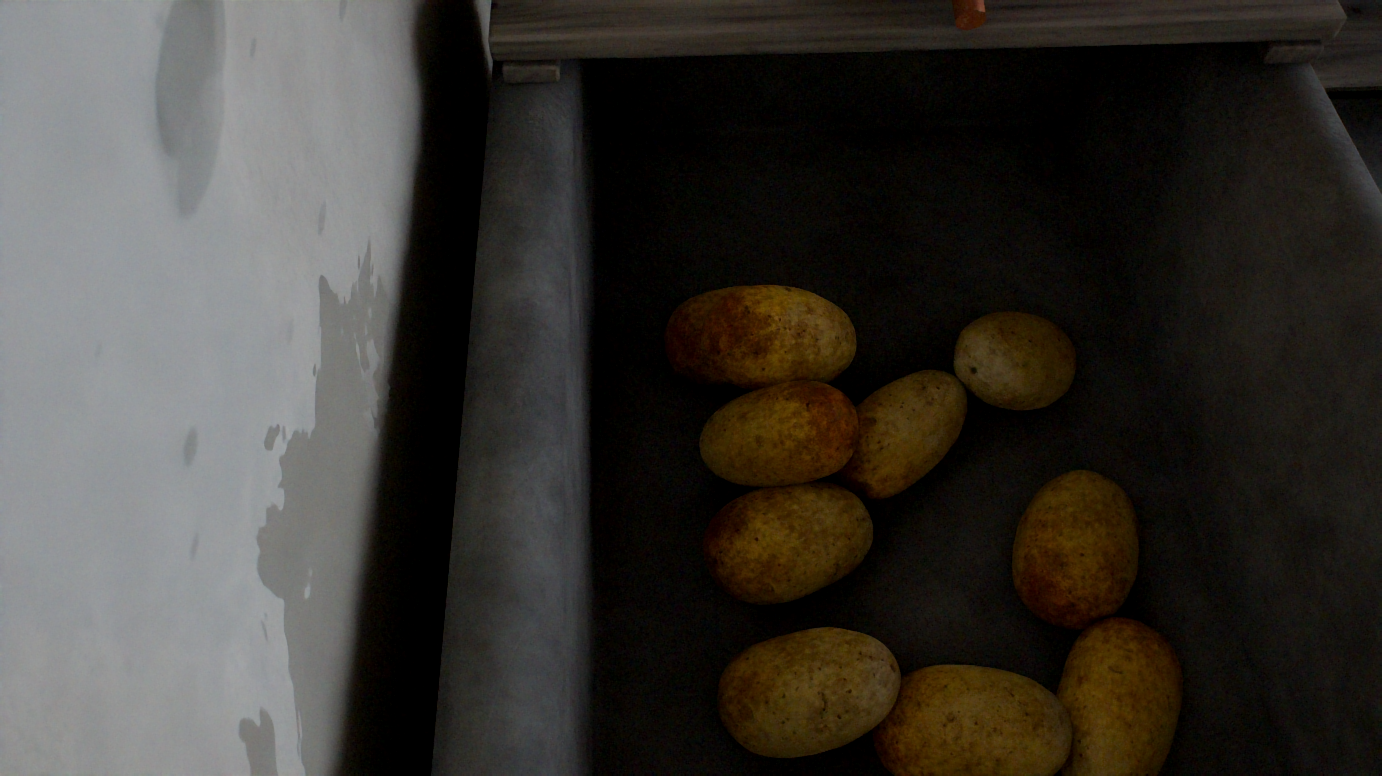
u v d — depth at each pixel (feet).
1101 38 1.767
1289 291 1.734
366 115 1.471
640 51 1.750
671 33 1.726
